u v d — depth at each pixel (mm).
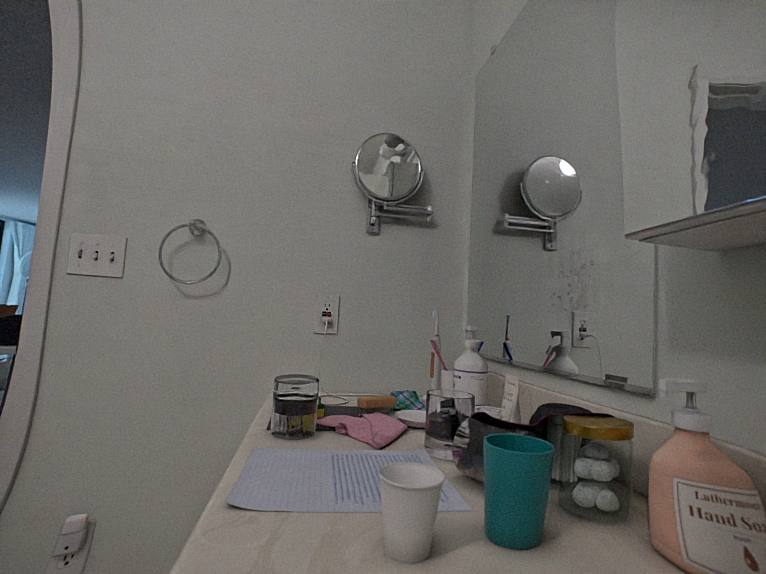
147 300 1100
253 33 1209
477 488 525
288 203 1186
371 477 542
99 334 1071
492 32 1160
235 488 476
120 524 1040
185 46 1172
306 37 1236
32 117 2964
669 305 514
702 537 353
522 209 918
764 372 401
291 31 1230
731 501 356
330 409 922
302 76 1224
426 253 1244
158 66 1154
